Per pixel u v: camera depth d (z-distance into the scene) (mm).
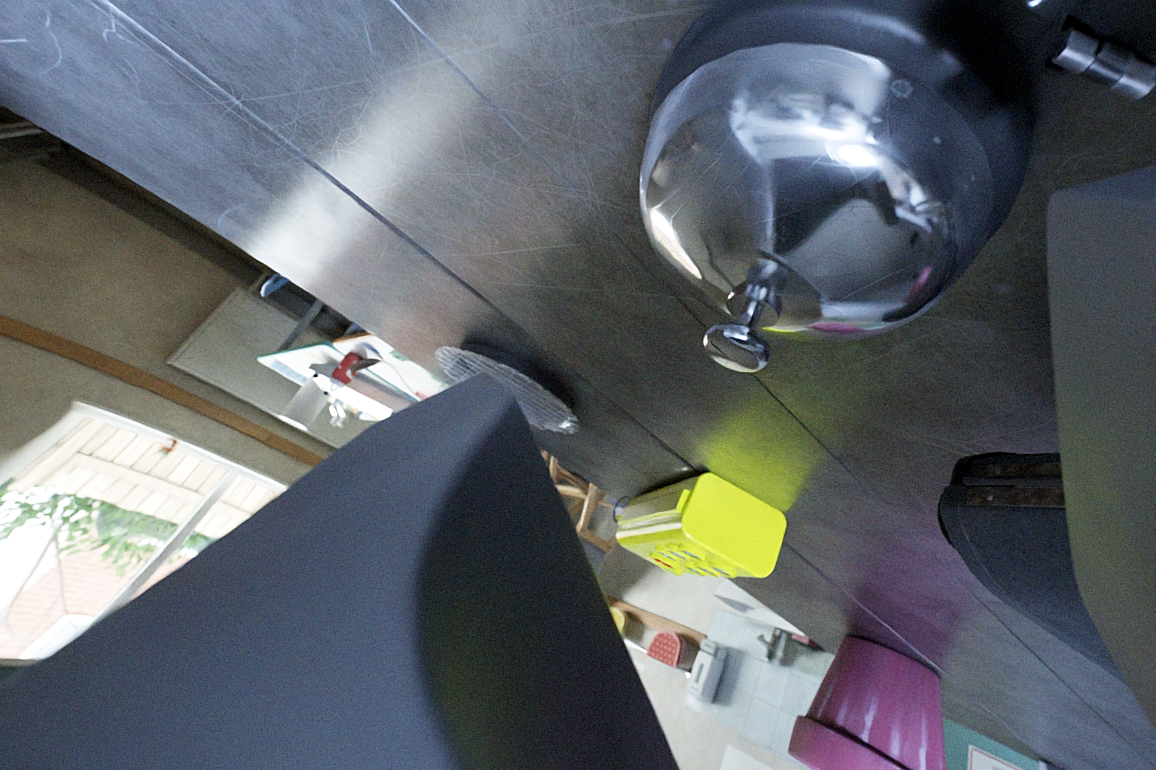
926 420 253
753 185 124
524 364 394
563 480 4997
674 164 134
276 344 3739
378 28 197
